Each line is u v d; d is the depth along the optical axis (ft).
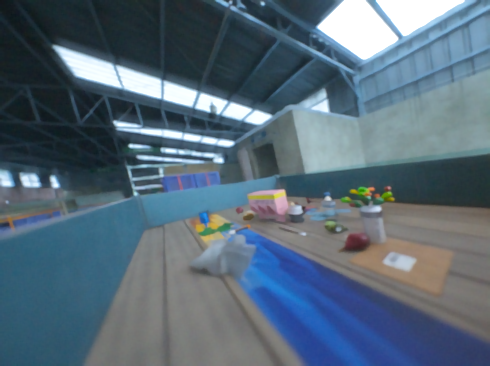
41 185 35.973
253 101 16.860
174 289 1.380
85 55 10.986
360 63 11.287
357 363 0.699
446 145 8.838
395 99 10.074
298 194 5.354
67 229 0.999
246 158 12.628
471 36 7.646
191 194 4.343
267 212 3.130
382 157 11.443
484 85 7.454
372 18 8.146
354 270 1.317
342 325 0.874
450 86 8.262
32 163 29.443
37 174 35.743
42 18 8.609
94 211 1.428
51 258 0.818
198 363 0.784
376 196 2.533
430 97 8.912
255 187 5.515
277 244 1.988
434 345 0.727
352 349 0.755
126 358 0.854
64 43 10.084
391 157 11.010
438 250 1.417
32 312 0.649
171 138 29.007
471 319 0.819
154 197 3.867
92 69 12.275
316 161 9.005
